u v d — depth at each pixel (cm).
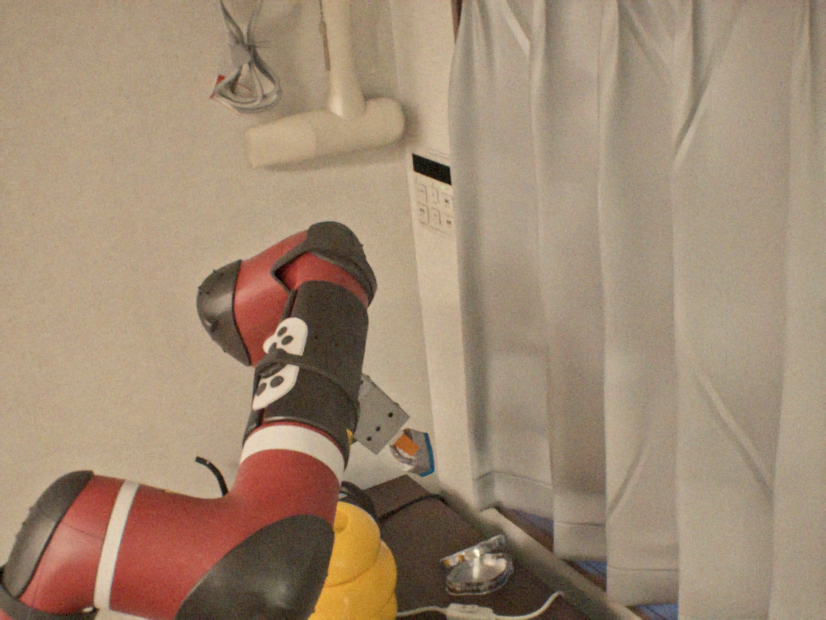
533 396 167.2
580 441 156.8
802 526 122.4
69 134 152.9
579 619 156.5
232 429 177.9
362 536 147.3
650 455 144.9
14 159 150.2
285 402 104.2
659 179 132.2
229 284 126.9
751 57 114.7
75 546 90.3
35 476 164.4
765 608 138.4
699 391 129.2
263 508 95.5
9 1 143.9
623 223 134.0
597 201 143.7
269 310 125.7
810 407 116.9
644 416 142.8
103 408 166.6
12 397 159.5
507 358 167.6
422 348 190.6
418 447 145.4
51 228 155.4
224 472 179.4
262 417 105.1
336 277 117.2
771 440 129.8
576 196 144.1
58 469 165.9
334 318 112.7
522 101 151.0
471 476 175.9
